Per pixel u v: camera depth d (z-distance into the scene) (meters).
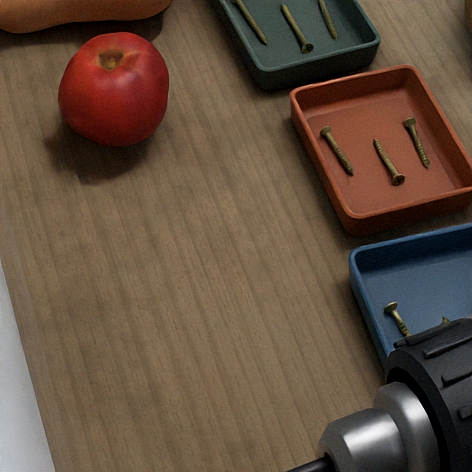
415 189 0.659
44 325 0.604
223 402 0.578
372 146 0.678
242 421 0.572
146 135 0.657
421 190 0.659
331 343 0.601
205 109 0.699
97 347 0.596
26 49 0.728
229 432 0.568
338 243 0.640
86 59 0.646
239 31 0.709
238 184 0.664
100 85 0.634
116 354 0.594
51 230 0.642
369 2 0.760
